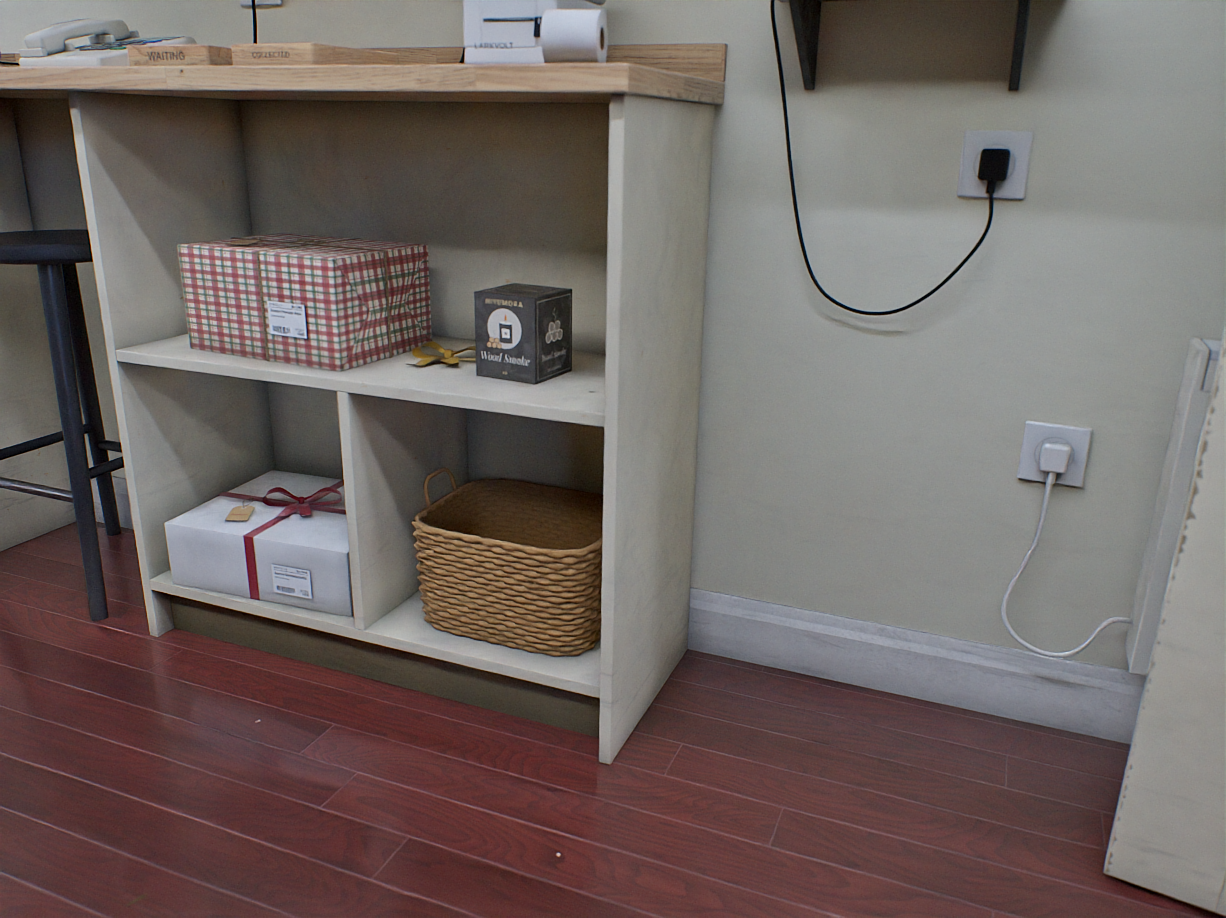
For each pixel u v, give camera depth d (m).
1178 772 1.069
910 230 1.329
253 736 1.385
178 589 1.592
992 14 1.218
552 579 1.351
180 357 1.447
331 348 1.374
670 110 1.198
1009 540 1.402
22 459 1.978
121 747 1.354
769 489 1.519
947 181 1.294
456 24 1.488
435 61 1.504
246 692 1.492
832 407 1.443
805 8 1.206
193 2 1.654
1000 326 1.322
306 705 1.462
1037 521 1.379
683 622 1.593
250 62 1.271
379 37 1.543
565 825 1.220
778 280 1.417
